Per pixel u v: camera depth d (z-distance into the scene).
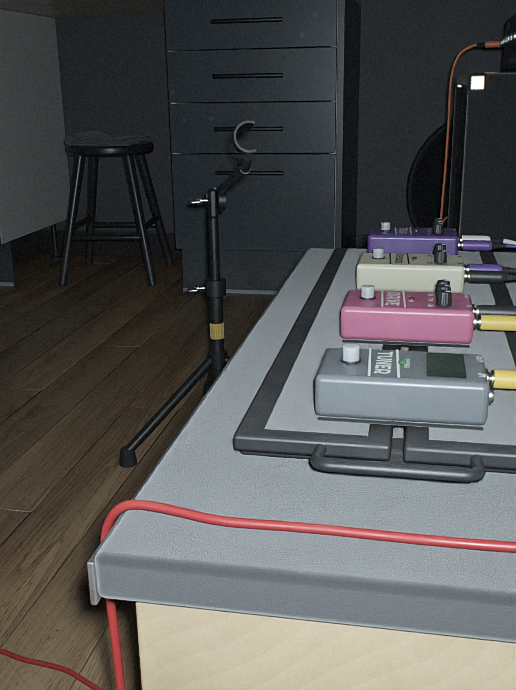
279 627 0.454
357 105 2.744
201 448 0.583
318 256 1.222
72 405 1.684
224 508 0.500
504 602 0.411
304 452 0.540
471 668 0.438
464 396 0.533
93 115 3.006
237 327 2.203
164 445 1.488
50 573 1.102
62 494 1.316
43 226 2.904
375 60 2.758
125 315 2.339
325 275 0.995
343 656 0.452
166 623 0.468
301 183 2.355
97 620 1.003
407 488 0.520
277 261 2.508
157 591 0.450
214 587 0.442
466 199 1.346
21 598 1.049
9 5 2.460
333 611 0.432
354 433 0.542
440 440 0.529
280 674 0.464
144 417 1.616
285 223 2.400
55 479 1.366
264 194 2.386
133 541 0.465
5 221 2.636
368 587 0.424
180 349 2.029
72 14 2.800
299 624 0.451
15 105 2.667
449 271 0.868
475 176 1.332
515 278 0.870
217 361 1.472
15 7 2.523
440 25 2.685
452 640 0.435
